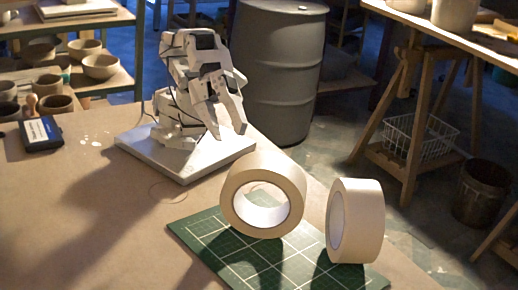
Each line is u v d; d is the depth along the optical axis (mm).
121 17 1635
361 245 611
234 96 724
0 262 584
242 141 920
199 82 738
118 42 3843
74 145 868
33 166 791
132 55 3605
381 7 2060
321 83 2932
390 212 2201
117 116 987
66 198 729
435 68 3650
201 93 735
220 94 715
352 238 607
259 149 935
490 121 3312
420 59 2092
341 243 624
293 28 2290
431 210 2247
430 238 2051
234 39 2445
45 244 631
